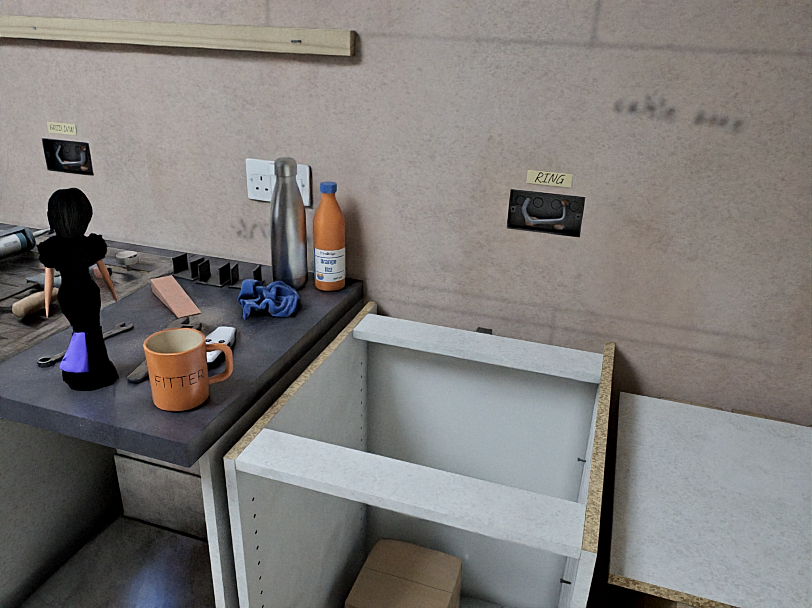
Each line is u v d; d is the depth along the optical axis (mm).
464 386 1317
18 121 1516
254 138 1335
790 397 1185
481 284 1296
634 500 936
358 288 1355
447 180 1238
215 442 908
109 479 1647
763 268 1117
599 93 1095
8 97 1499
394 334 1238
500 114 1160
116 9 1325
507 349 1197
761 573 819
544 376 1250
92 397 933
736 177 1077
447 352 1202
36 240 1533
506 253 1255
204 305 1234
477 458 1377
